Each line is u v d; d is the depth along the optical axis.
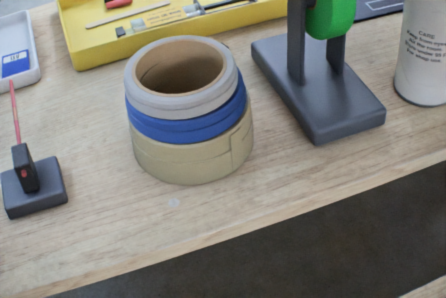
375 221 0.785
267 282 0.729
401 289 0.706
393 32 0.699
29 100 0.645
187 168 0.526
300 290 0.717
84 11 0.767
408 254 0.743
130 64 0.526
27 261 0.489
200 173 0.532
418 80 0.578
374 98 0.577
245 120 0.533
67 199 0.532
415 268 0.726
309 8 0.547
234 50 0.686
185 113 0.492
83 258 0.490
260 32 0.710
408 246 0.752
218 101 0.500
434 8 0.517
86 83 0.659
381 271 0.728
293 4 0.546
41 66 0.690
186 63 0.566
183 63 0.566
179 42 0.548
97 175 0.557
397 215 0.790
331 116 0.562
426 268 0.725
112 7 0.760
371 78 0.638
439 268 0.723
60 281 0.475
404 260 0.737
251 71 0.656
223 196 0.531
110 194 0.540
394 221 0.783
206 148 0.515
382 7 0.733
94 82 0.660
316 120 0.559
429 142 0.564
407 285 0.710
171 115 0.493
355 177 0.538
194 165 0.524
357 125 0.563
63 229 0.513
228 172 0.546
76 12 0.767
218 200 0.528
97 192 0.542
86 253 0.493
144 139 0.522
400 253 0.745
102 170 0.562
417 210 0.793
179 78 0.577
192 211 0.521
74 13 0.766
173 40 0.548
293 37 0.572
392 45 0.680
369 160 0.552
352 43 0.685
